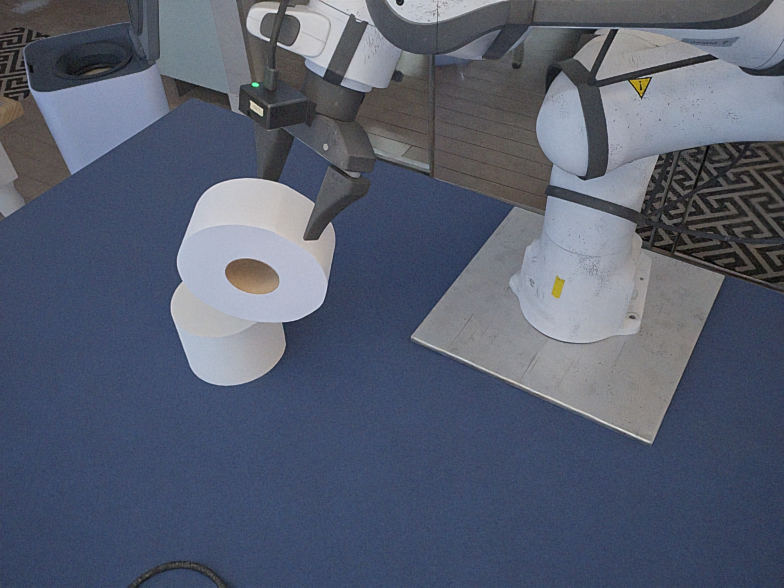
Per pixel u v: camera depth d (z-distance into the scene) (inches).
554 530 29.96
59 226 45.87
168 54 109.92
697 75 25.21
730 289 39.52
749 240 31.19
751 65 19.06
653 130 26.01
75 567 29.67
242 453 33.23
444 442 33.22
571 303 35.41
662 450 32.48
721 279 39.56
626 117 25.49
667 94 25.48
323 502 31.29
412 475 32.06
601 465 32.05
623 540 29.54
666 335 36.83
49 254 43.94
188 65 109.15
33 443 34.11
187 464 32.93
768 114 24.79
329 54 22.80
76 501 31.82
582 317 35.80
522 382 35.04
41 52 62.64
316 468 32.51
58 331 39.27
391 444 33.25
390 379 35.98
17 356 38.09
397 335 38.07
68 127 59.19
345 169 23.95
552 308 36.18
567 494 31.10
